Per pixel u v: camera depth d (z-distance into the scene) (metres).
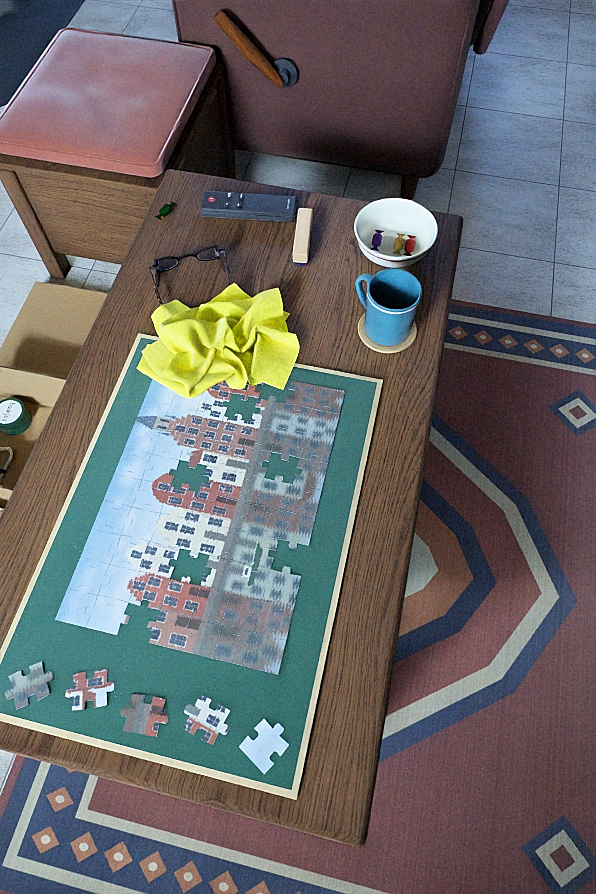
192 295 1.048
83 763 0.728
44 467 0.903
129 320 1.024
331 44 1.424
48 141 1.307
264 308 0.997
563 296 1.643
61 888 1.052
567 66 2.094
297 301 1.041
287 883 1.054
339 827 0.698
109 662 0.774
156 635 0.787
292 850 1.076
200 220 1.127
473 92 2.032
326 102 1.557
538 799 1.110
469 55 2.124
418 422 0.935
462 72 1.443
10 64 2.098
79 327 1.556
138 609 0.803
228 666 0.771
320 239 1.105
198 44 1.496
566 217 1.774
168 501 0.869
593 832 1.087
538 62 2.105
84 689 0.758
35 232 1.531
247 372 0.966
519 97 2.020
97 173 1.334
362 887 1.052
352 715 0.751
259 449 0.906
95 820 1.097
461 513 1.357
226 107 1.595
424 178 1.849
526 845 1.078
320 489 0.878
